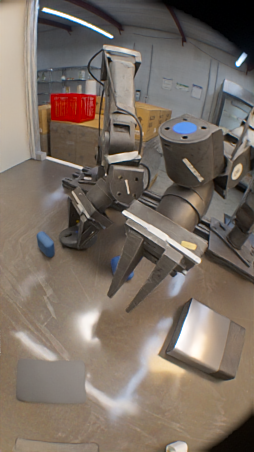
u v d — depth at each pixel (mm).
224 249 415
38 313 336
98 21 2037
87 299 362
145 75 2848
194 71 2128
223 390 192
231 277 389
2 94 537
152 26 1676
